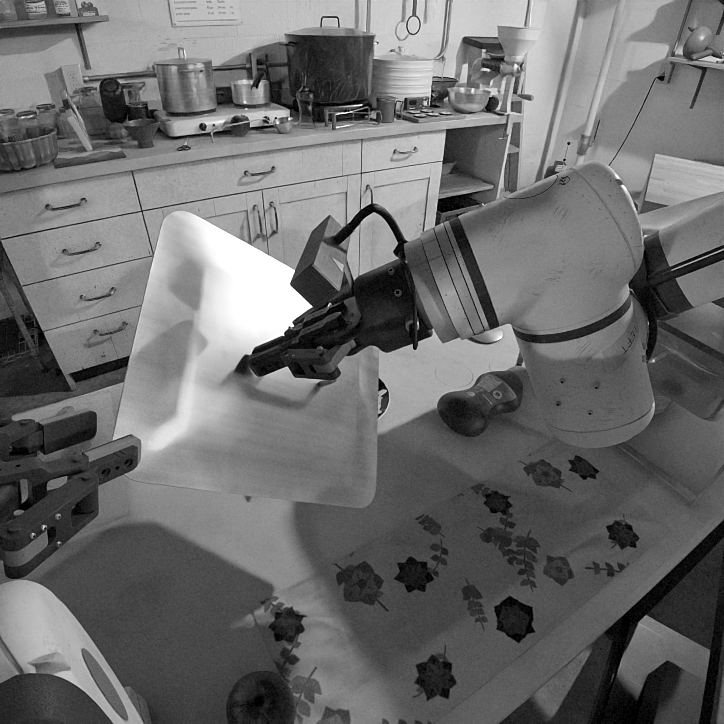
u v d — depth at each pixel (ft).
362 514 2.090
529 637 1.674
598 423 1.264
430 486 2.217
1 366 6.694
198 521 2.041
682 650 3.382
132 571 1.846
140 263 5.778
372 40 6.162
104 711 0.422
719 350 1.777
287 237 6.712
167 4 5.882
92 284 5.603
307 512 2.093
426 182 7.462
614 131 9.841
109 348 6.184
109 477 0.895
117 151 5.240
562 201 1.068
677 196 4.107
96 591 1.773
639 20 8.605
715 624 2.069
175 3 5.903
